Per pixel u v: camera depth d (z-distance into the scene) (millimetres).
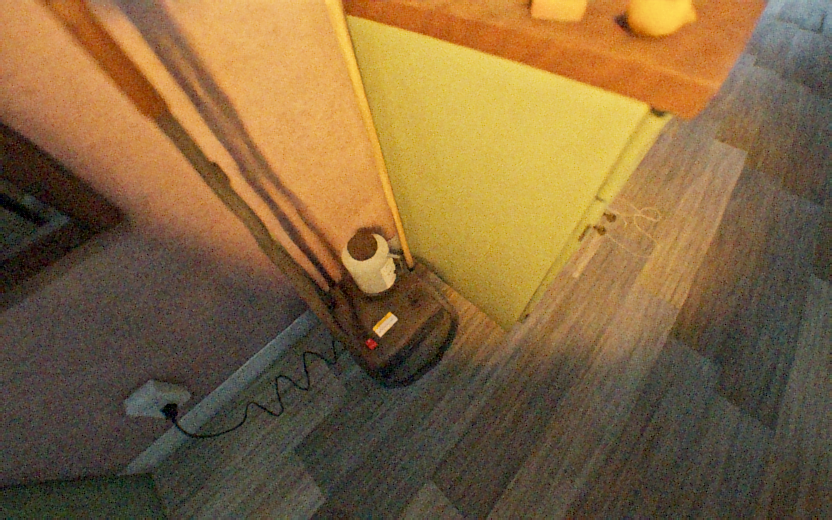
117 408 653
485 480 798
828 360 887
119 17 345
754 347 933
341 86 636
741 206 1273
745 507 710
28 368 472
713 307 1023
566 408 884
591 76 325
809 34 2241
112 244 476
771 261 1107
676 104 286
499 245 704
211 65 445
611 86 318
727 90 1817
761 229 1195
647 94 298
